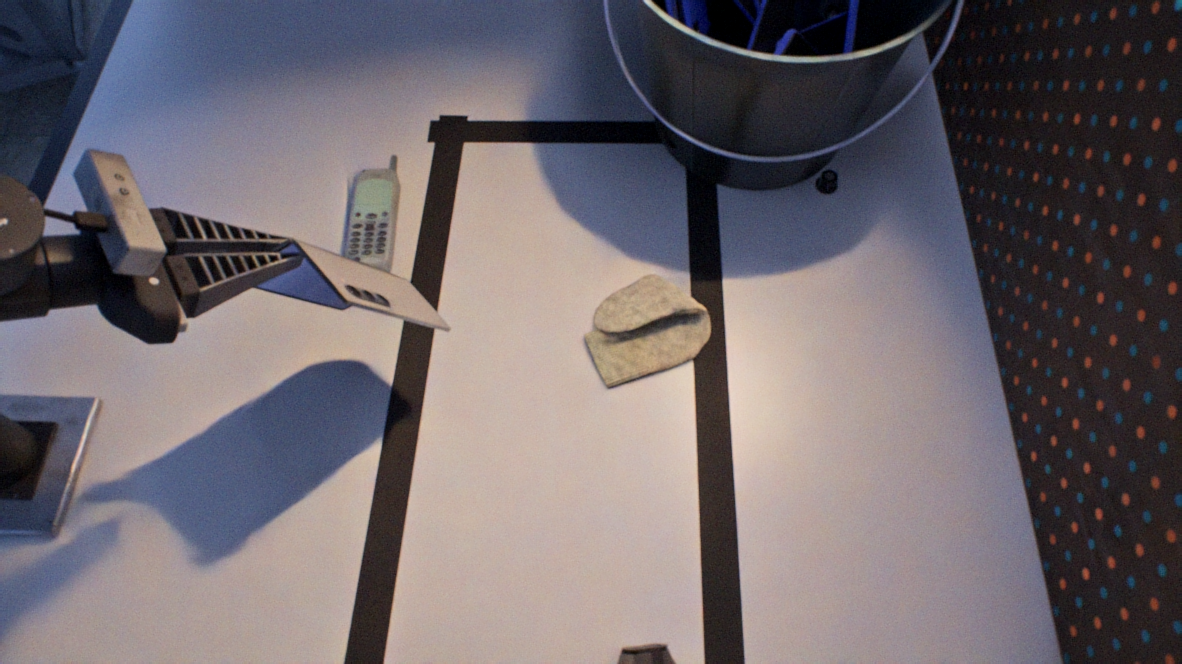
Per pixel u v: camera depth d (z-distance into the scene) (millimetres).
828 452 787
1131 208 616
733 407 810
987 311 852
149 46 1064
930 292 868
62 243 529
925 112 987
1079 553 674
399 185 935
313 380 832
